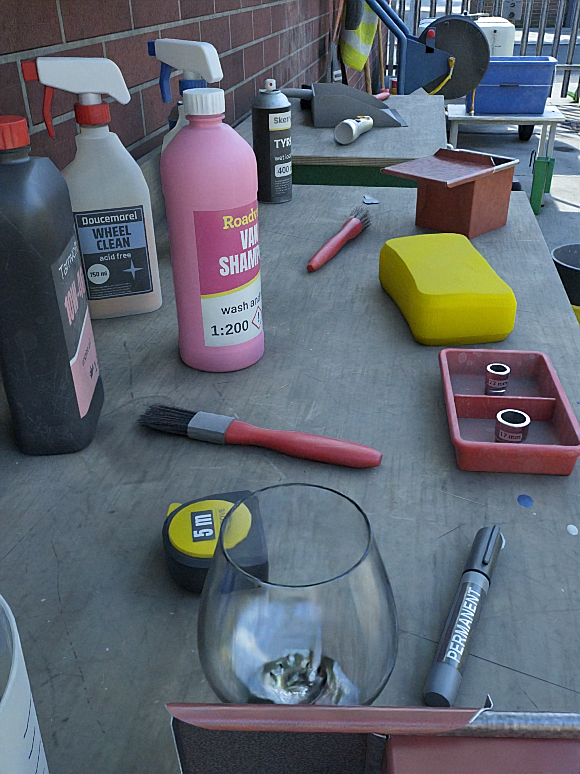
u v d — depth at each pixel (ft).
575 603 1.416
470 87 8.082
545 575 1.483
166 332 2.521
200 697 1.245
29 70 2.235
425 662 1.301
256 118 3.709
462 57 7.947
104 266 2.525
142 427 1.993
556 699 1.231
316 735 0.855
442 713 0.796
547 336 2.445
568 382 2.172
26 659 1.321
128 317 2.637
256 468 1.819
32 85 2.550
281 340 2.451
